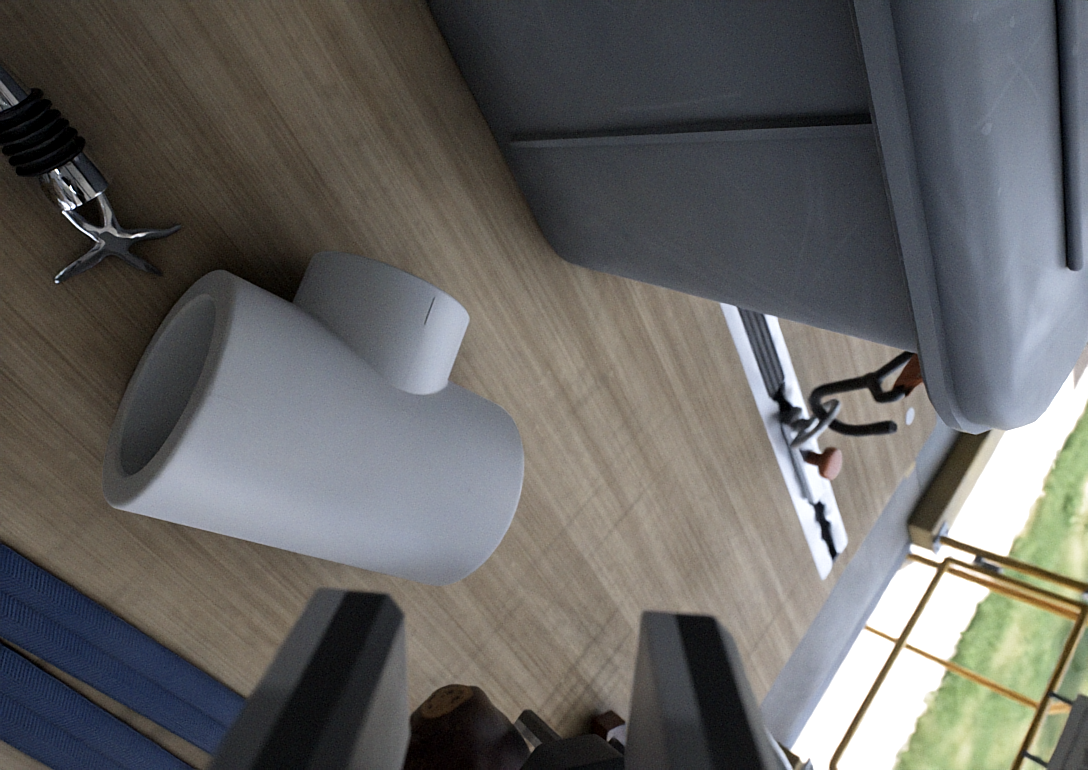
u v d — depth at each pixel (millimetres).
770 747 55
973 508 5242
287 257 296
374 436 241
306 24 284
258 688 57
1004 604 5855
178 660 294
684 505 500
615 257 335
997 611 5851
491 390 375
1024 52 167
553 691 447
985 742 6269
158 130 258
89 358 257
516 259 370
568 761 220
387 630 67
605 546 454
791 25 190
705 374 489
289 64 283
